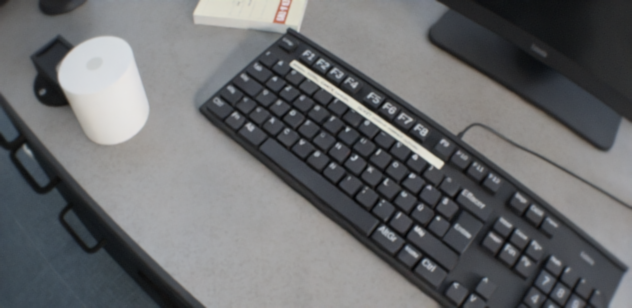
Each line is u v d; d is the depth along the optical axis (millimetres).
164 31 572
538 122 515
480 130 504
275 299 397
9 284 1345
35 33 574
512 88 531
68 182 451
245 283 404
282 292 401
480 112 518
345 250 424
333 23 587
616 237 434
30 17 593
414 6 615
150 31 572
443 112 515
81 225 1486
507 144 495
